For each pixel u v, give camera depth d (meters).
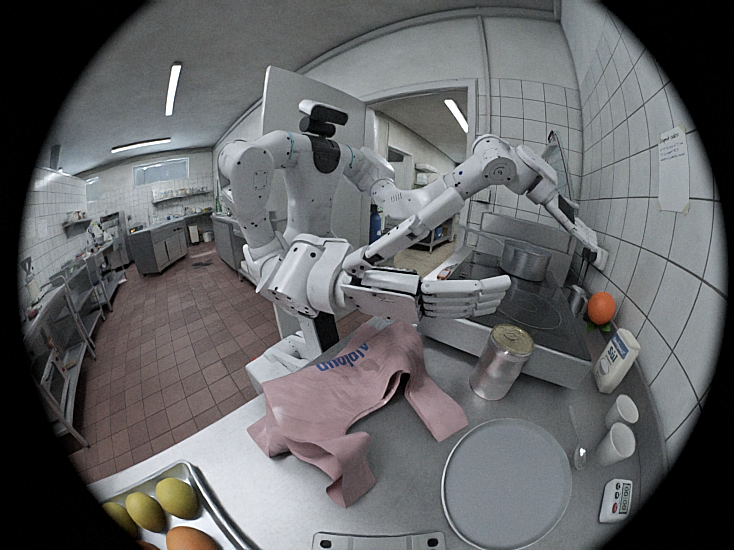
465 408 0.256
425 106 2.192
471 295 0.176
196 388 0.971
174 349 1.221
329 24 0.895
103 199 1.912
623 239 0.332
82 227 0.993
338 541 0.079
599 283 0.474
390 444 0.210
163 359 1.079
